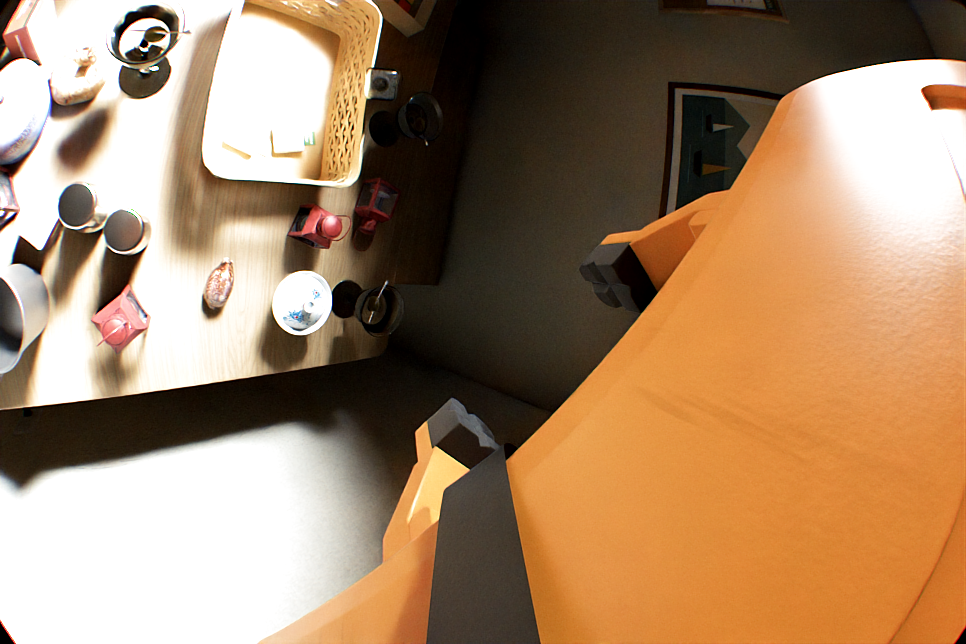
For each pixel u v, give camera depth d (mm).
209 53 209
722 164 645
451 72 923
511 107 1027
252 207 350
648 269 72
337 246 495
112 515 186
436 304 1272
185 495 312
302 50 315
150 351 258
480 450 68
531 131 990
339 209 478
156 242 244
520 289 1052
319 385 872
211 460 417
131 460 302
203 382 332
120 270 208
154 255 245
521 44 976
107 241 151
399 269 997
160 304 264
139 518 218
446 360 1255
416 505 51
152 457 341
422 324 1324
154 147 205
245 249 358
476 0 970
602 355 902
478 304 1153
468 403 974
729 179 639
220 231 319
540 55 937
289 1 241
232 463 435
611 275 73
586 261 82
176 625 120
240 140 293
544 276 1000
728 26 536
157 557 186
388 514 448
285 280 370
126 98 145
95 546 122
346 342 559
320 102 378
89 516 150
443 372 1223
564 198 944
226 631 154
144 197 215
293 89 333
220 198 306
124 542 166
